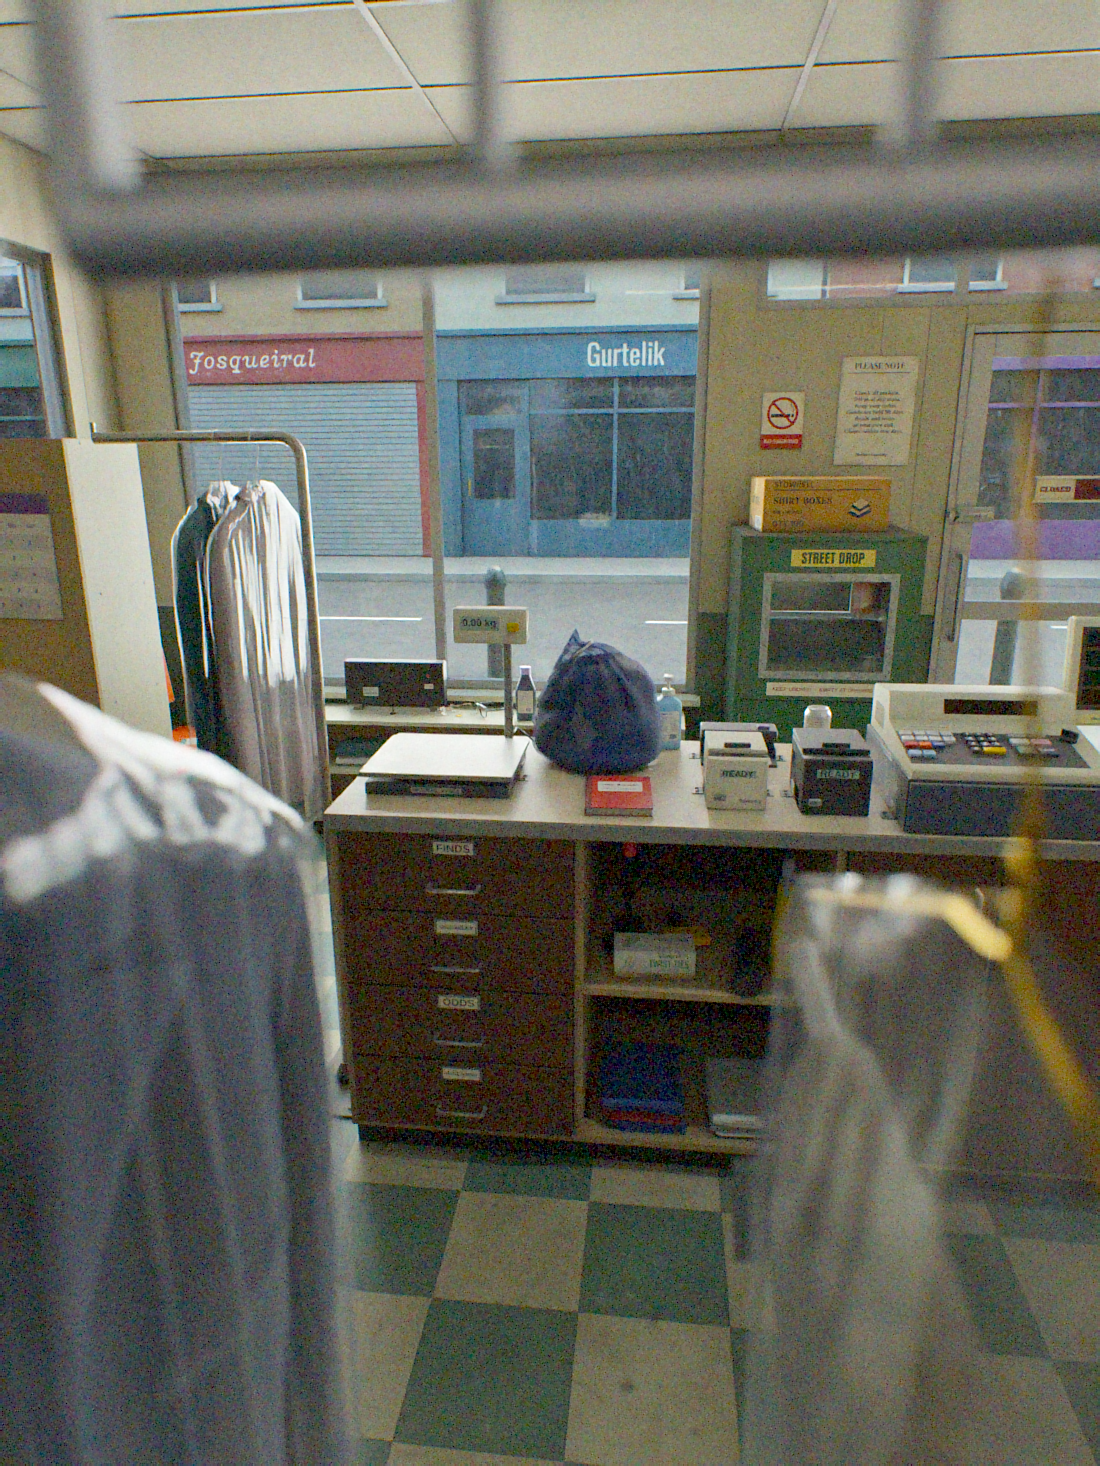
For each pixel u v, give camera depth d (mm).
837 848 1999
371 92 3105
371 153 3730
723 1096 2377
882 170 119
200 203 129
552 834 2068
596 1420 1741
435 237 127
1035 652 148
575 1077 2277
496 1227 2176
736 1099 2371
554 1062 2249
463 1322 1939
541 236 125
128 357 4228
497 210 124
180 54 2795
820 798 2079
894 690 2178
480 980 2210
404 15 2566
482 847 2113
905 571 3515
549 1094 2276
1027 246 121
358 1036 2295
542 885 2122
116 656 2476
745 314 3880
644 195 122
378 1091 2333
